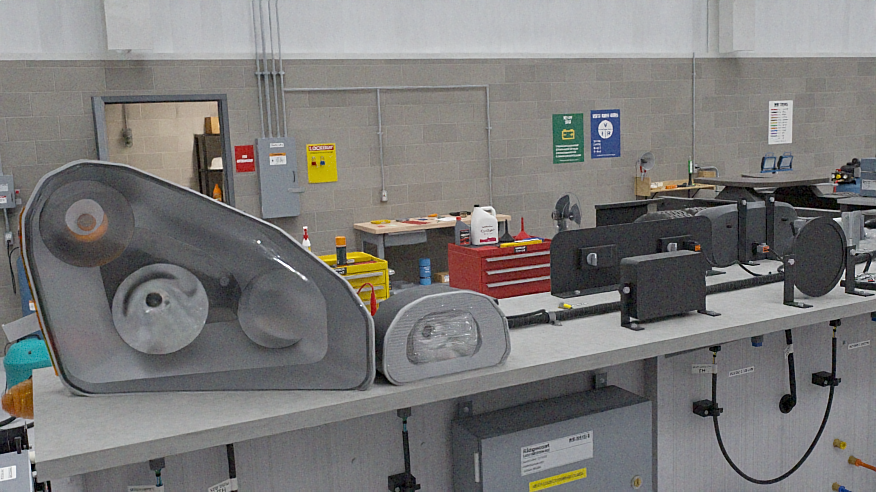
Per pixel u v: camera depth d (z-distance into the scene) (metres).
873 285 1.578
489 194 9.067
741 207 1.905
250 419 1.015
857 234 2.027
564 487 1.454
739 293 1.604
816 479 1.950
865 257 1.864
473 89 8.831
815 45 11.243
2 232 6.998
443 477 1.491
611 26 9.670
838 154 11.475
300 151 8.067
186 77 7.516
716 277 1.771
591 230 1.686
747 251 1.934
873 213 6.166
